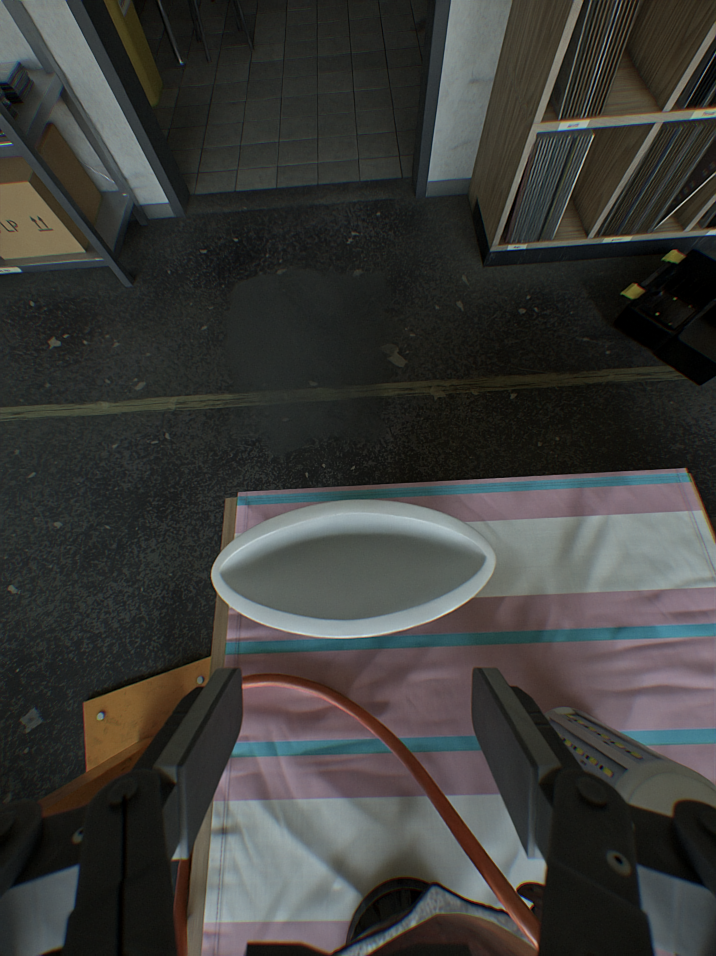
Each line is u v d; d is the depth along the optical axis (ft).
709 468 3.606
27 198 3.947
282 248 5.022
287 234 5.116
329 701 0.809
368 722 0.766
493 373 4.127
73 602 3.460
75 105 4.053
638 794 0.501
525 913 0.466
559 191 3.758
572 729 0.687
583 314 4.357
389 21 7.125
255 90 6.487
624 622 0.852
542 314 4.389
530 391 4.020
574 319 4.338
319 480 3.773
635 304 4.187
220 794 0.775
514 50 3.454
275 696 0.835
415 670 0.839
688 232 4.223
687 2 2.859
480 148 4.604
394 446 3.867
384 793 0.761
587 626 0.853
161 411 4.175
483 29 3.727
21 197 3.934
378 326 4.452
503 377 4.102
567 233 4.297
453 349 4.273
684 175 3.661
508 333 4.314
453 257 4.797
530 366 4.135
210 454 3.946
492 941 0.541
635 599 0.869
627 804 0.227
